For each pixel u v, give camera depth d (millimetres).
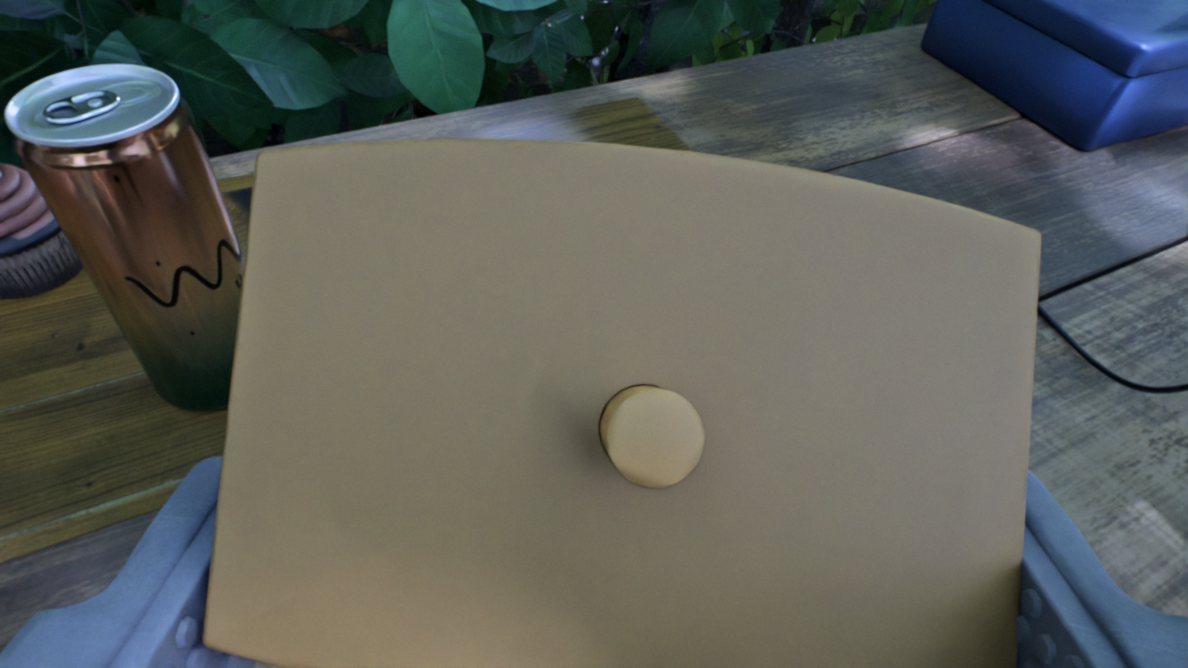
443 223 80
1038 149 569
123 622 72
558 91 1621
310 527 78
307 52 959
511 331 80
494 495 79
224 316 314
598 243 81
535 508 79
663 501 80
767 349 82
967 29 628
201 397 334
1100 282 461
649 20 1577
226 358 326
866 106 598
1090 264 473
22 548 295
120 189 256
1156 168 561
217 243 297
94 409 344
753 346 82
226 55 866
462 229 80
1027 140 577
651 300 81
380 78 1099
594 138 536
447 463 79
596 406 80
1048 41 568
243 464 78
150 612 74
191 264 289
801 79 623
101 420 340
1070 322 433
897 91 620
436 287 80
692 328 81
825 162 536
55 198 257
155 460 327
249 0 1091
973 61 631
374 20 919
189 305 299
